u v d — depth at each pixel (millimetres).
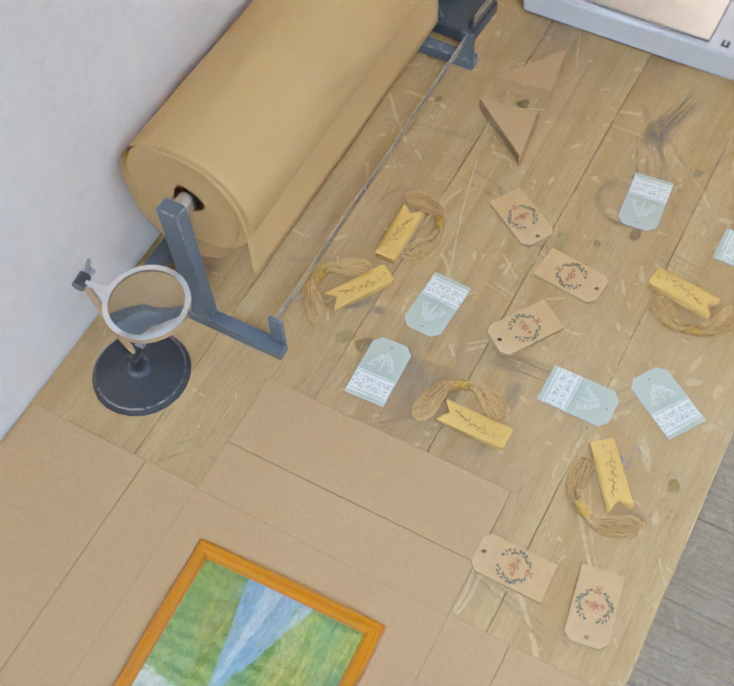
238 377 1478
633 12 1701
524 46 1756
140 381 1459
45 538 1370
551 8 1756
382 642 1291
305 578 1332
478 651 1282
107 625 1313
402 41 1541
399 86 1724
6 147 1233
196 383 1476
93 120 1358
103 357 1485
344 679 1256
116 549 1360
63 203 1371
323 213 1607
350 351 1491
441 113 1693
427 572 1331
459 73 1733
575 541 1347
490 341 1491
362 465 1403
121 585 1337
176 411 1456
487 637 1289
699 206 1588
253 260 1384
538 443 1414
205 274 1432
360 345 1495
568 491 1372
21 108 1230
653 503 1368
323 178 1482
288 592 1309
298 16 1375
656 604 1305
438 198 1613
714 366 1459
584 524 1357
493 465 1401
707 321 1493
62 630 1312
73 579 1343
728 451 2352
